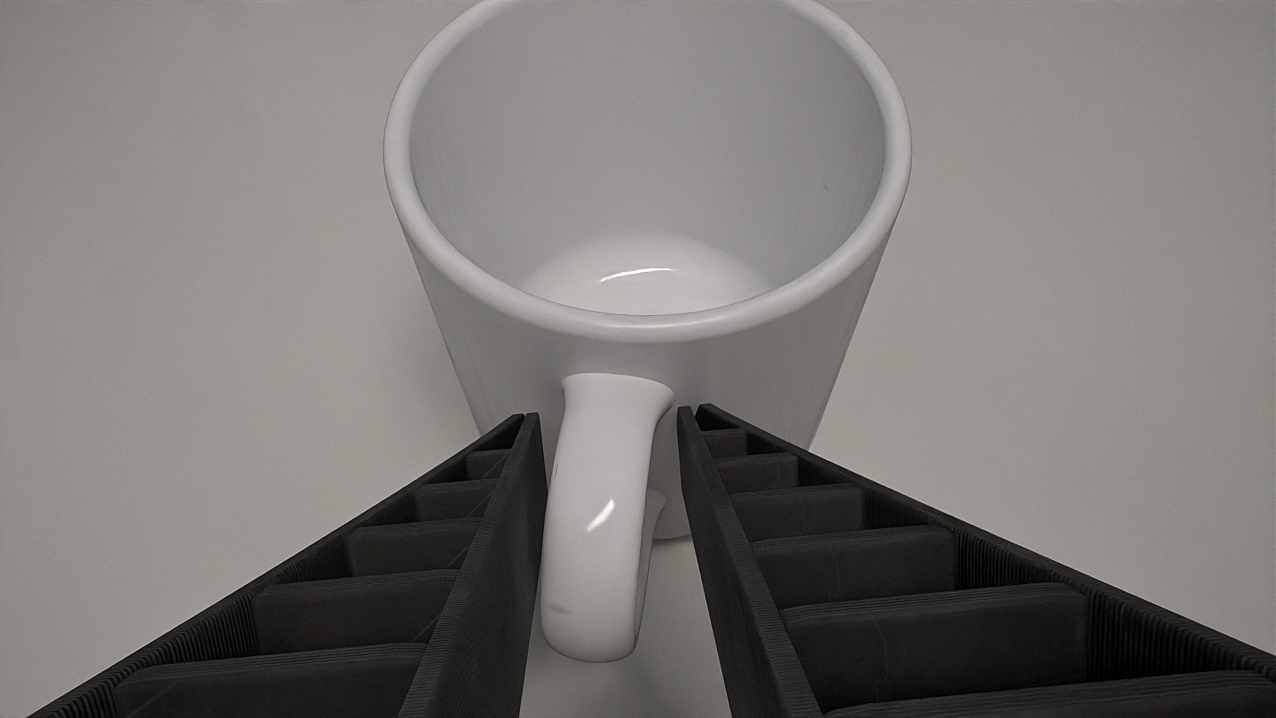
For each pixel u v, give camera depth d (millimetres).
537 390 134
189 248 233
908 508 81
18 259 232
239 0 286
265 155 250
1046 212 237
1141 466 198
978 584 73
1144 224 234
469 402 168
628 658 178
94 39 277
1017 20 277
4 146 253
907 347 215
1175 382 209
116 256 232
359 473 199
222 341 218
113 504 196
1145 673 58
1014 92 261
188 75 268
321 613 75
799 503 88
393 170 130
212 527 193
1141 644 58
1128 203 238
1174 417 205
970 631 62
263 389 211
